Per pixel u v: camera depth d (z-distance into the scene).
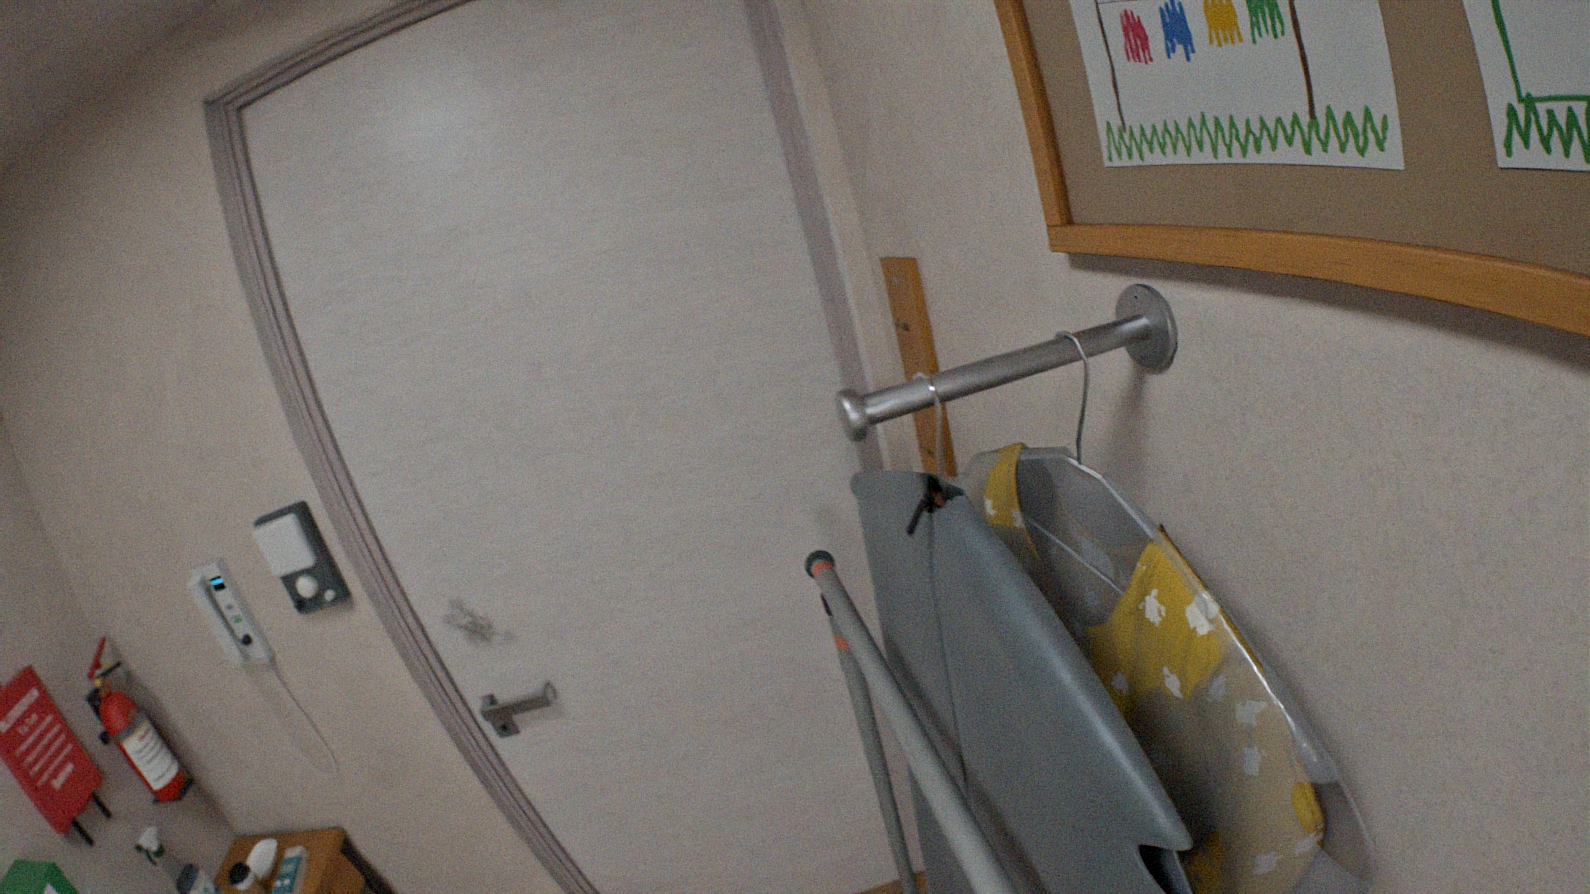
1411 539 0.245
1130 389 0.488
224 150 0.809
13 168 0.620
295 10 0.738
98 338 0.796
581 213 1.025
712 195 1.057
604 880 1.469
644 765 1.370
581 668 1.268
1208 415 0.402
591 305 1.073
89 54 0.550
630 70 0.967
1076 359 0.427
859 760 1.480
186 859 0.938
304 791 1.150
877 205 0.930
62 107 0.610
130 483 0.886
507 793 1.292
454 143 0.944
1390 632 0.265
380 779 1.174
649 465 1.173
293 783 1.139
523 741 1.296
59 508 0.847
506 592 1.191
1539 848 0.135
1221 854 0.310
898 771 1.518
